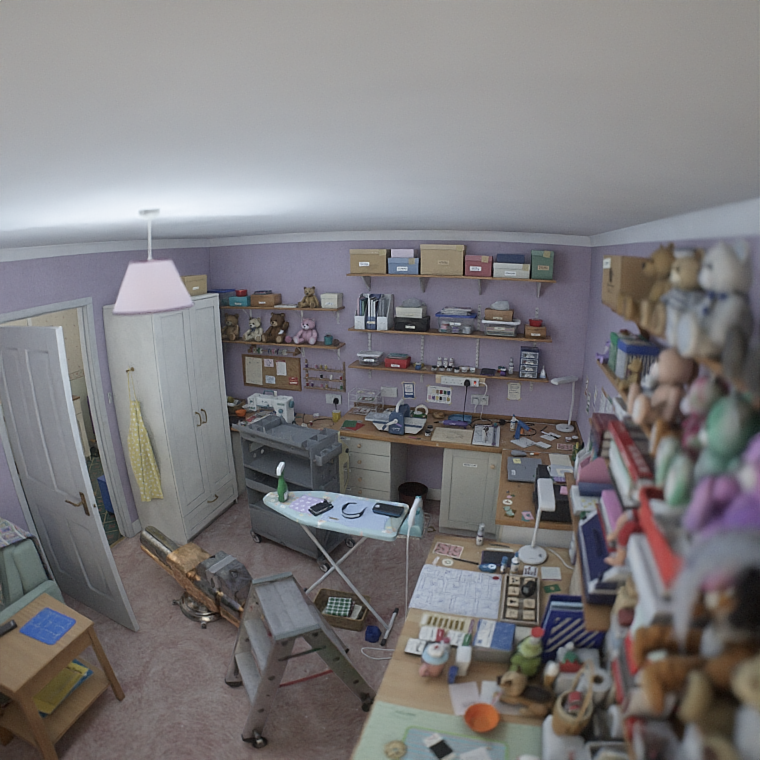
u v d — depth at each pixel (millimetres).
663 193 912
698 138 458
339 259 3861
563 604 1425
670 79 312
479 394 3770
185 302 1475
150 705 1831
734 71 282
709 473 701
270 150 725
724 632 595
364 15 269
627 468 1174
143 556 3128
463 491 3404
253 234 3801
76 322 4731
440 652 1419
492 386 3731
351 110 518
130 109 420
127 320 2930
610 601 1173
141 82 350
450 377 3544
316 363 4168
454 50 329
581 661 1312
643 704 773
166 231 2599
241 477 4205
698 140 466
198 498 3428
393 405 4029
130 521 3345
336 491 3234
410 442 3392
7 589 1763
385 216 2233
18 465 2296
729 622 434
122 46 272
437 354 3808
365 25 286
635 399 1144
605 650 1329
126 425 3187
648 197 1010
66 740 1613
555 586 1906
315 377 4180
